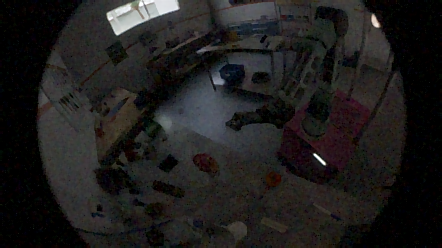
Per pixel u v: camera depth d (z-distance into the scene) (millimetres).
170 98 2803
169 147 641
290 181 381
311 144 666
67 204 163
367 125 417
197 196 434
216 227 171
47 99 335
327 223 232
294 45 2806
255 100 1991
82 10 841
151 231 334
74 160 398
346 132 615
